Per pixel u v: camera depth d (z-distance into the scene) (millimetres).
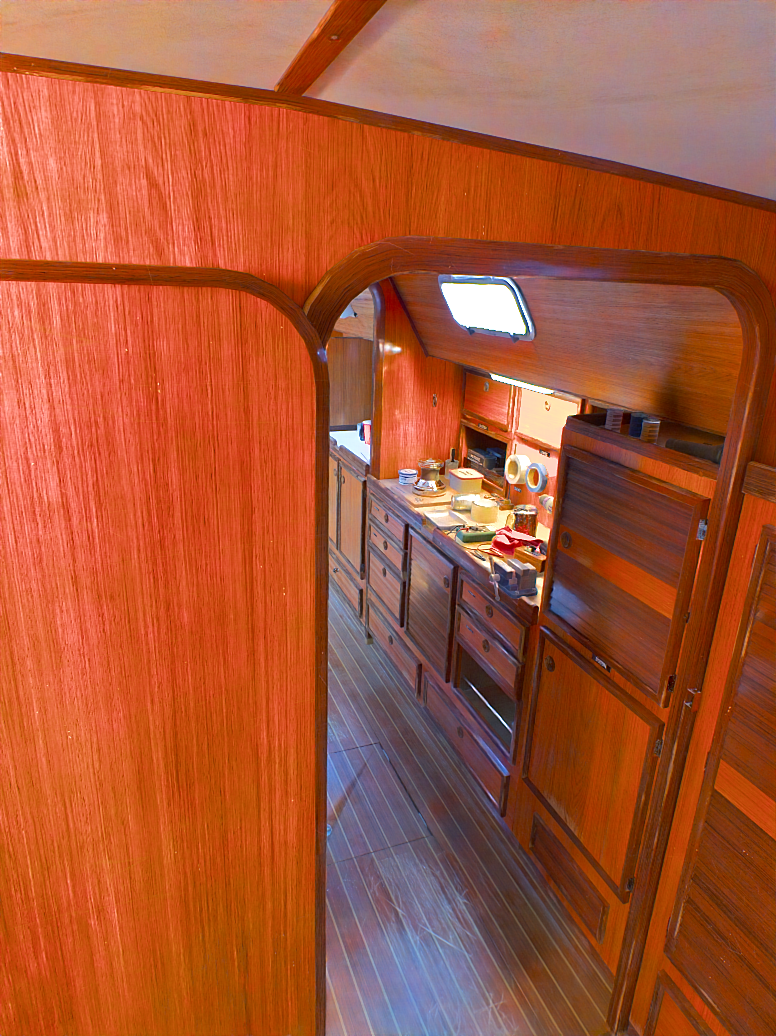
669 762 1378
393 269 833
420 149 807
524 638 1929
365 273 822
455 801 2371
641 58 530
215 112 716
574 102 661
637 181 928
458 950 1842
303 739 972
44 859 840
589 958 1834
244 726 918
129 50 610
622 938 1654
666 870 1465
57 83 659
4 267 631
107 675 804
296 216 780
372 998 1710
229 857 976
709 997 1358
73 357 683
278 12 504
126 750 846
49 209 690
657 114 672
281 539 856
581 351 1872
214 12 510
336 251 809
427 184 823
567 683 1754
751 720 1208
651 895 1500
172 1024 1025
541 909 1973
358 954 1820
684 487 1341
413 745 2649
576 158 878
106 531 751
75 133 677
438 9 477
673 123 697
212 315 733
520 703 1994
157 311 706
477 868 2103
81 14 526
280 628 896
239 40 570
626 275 960
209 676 869
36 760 796
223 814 947
